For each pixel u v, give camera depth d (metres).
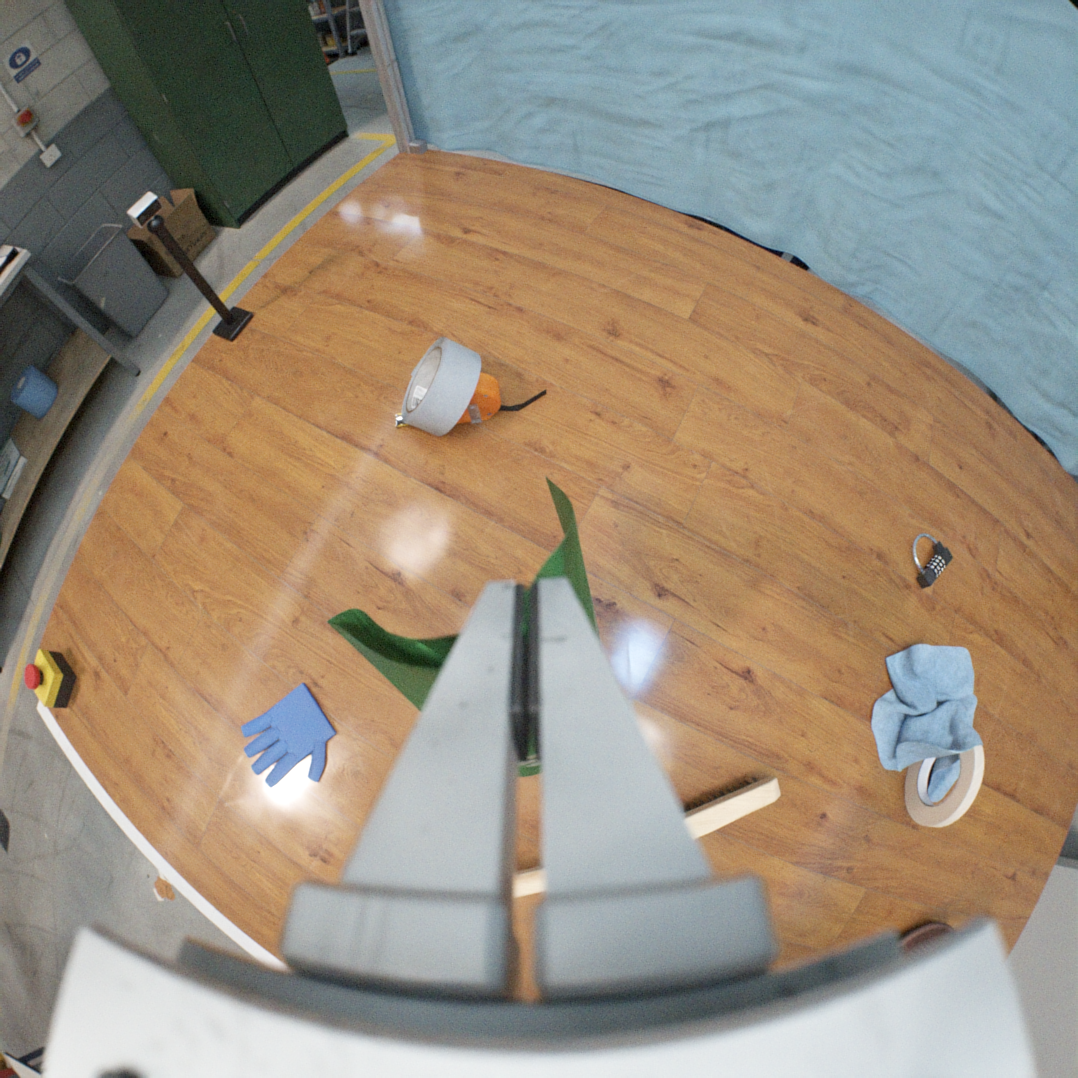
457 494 0.584
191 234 1.770
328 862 0.473
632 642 0.531
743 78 0.423
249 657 0.542
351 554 0.571
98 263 1.328
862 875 0.433
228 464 0.614
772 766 0.485
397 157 0.798
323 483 0.597
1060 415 0.506
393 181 0.769
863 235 0.541
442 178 0.761
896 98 0.311
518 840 0.478
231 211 1.783
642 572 0.551
